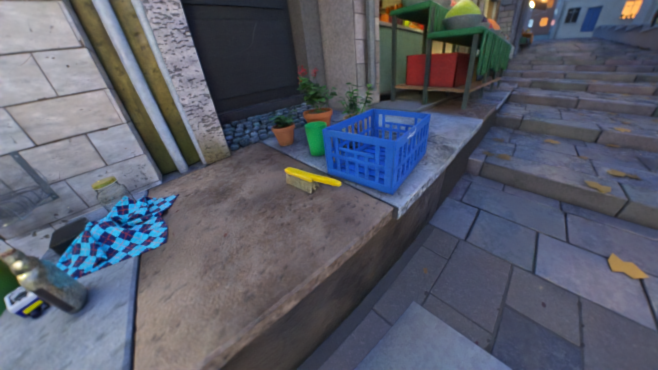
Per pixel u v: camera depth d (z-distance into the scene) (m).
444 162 0.826
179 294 0.391
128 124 0.756
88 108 0.635
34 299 0.337
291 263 0.456
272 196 0.720
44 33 0.495
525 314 0.676
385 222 0.611
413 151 0.711
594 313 0.621
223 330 0.325
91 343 0.293
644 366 0.461
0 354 0.264
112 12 0.616
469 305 0.749
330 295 0.582
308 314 0.525
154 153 0.932
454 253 0.991
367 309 0.802
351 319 0.772
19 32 0.456
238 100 1.585
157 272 0.447
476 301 0.758
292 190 0.745
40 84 0.525
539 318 0.652
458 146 0.963
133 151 0.786
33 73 0.506
